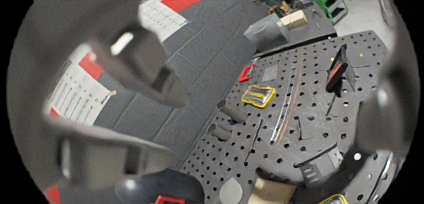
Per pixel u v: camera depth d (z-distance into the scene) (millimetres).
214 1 805
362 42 180
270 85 489
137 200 169
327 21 407
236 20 904
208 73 711
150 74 51
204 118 670
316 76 322
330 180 111
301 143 237
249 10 1047
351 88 192
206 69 706
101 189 281
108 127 408
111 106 430
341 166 114
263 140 337
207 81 702
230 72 799
